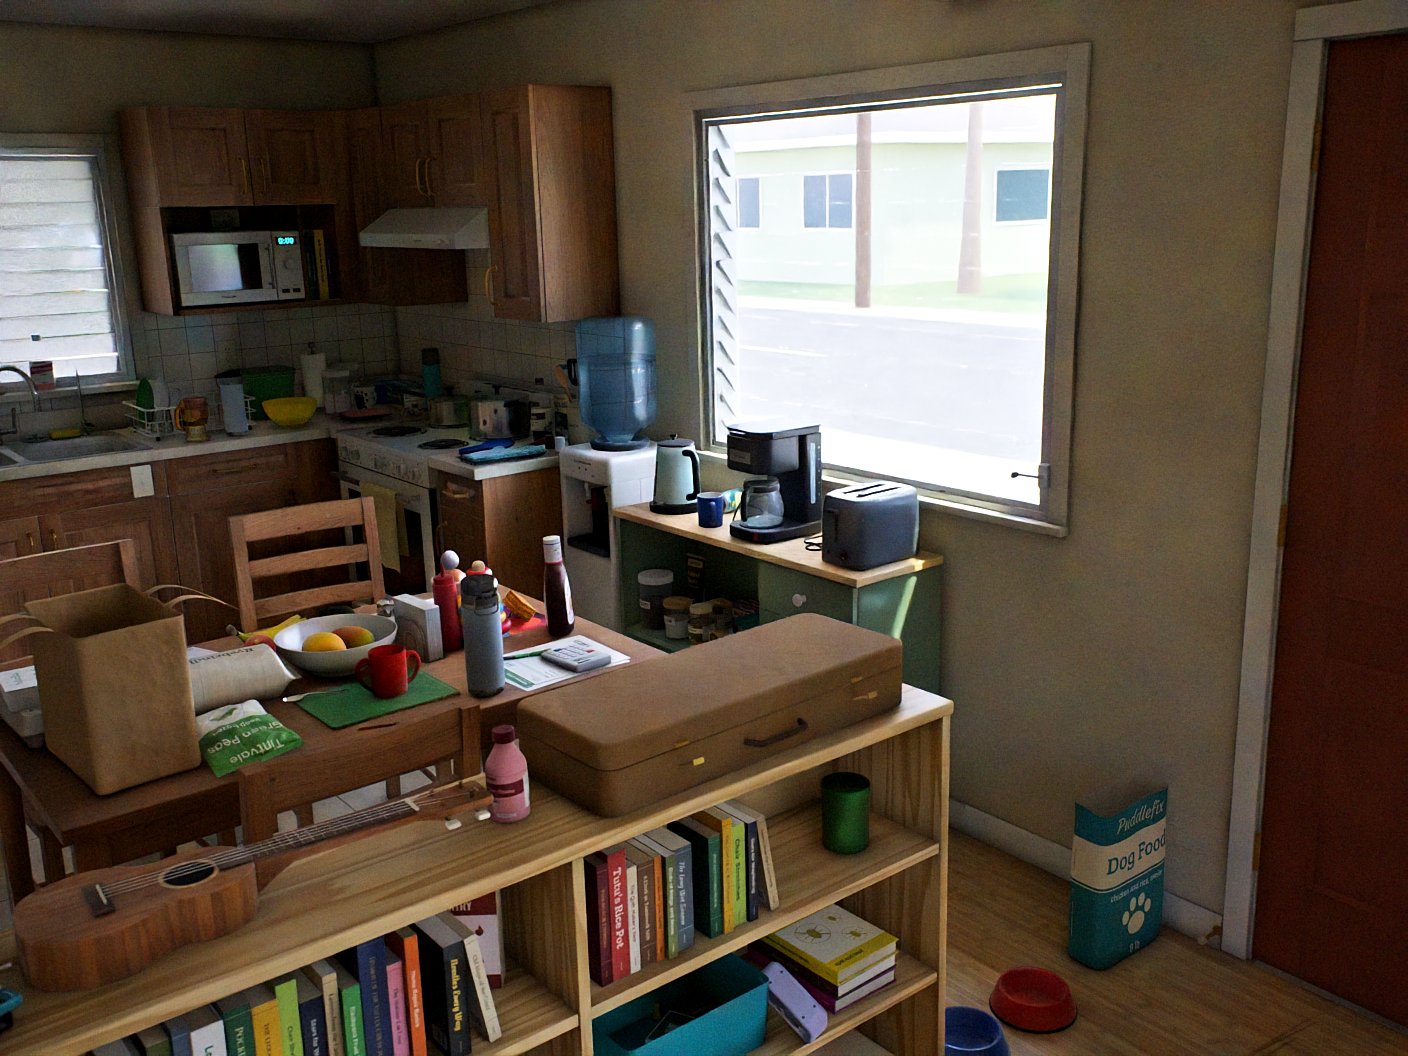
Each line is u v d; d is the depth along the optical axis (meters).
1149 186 2.962
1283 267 2.741
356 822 1.783
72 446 5.109
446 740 2.220
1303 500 2.811
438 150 4.781
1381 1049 2.792
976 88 3.288
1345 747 2.838
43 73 4.974
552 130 4.336
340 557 3.815
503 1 4.608
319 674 2.961
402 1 4.560
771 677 2.135
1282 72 2.691
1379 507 2.693
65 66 5.015
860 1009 2.341
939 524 3.629
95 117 5.107
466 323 5.498
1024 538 3.407
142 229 5.157
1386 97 2.549
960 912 3.339
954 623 3.649
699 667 2.189
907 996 2.404
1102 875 3.015
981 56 3.238
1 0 4.409
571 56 4.598
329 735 2.632
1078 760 3.396
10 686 2.617
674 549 4.423
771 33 3.811
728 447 3.794
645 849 2.023
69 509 4.733
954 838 3.716
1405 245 2.567
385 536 4.823
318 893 1.735
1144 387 3.058
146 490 4.880
